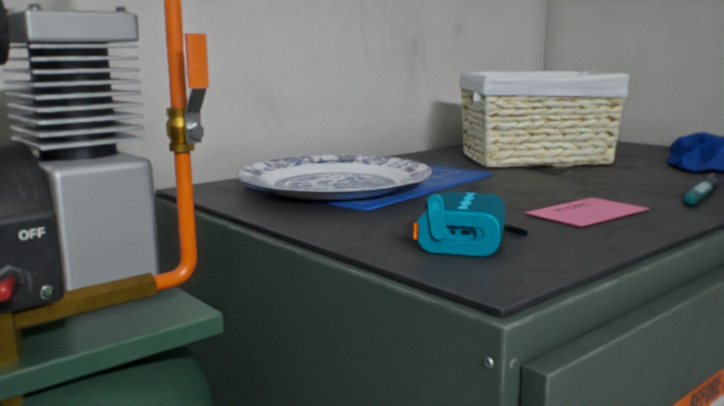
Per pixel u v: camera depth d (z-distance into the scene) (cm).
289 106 108.8
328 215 77.4
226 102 101.3
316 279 64.7
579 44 144.3
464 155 120.1
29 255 47.7
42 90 62.5
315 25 109.6
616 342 54.1
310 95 111.1
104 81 62.6
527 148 106.1
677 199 84.0
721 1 121.9
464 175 99.7
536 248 63.9
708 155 104.0
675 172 102.1
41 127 63.4
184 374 62.5
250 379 77.7
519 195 87.0
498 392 49.2
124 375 56.9
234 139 103.2
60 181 59.5
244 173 90.0
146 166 64.4
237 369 79.8
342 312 62.3
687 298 62.7
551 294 53.0
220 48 99.3
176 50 55.4
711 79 125.1
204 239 81.4
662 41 130.9
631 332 55.6
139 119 93.0
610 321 57.9
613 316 58.1
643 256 62.2
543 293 52.3
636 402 58.2
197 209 84.0
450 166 109.0
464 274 56.7
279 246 68.9
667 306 60.9
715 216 75.4
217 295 80.9
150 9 91.6
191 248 59.1
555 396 49.2
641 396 58.7
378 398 60.1
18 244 47.1
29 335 55.1
